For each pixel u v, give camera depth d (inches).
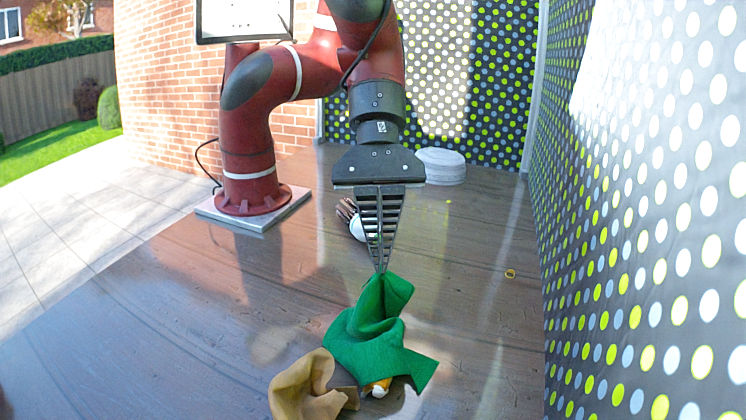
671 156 7.50
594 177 15.54
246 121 27.01
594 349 10.64
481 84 42.36
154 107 118.31
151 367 15.22
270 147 30.88
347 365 15.66
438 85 44.72
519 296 22.19
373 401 15.06
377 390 13.97
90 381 13.08
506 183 41.38
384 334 15.27
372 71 17.27
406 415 14.27
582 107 19.07
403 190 16.74
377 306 17.45
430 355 17.83
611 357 8.94
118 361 14.96
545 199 28.64
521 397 14.64
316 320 20.23
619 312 9.48
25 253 66.19
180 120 114.01
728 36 4.06
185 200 102.55
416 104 47.08
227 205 31.35
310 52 27.14
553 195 25.49
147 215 92.35
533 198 35.63
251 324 19.48
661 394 5.24
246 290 22.32
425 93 45.91
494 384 15.66
